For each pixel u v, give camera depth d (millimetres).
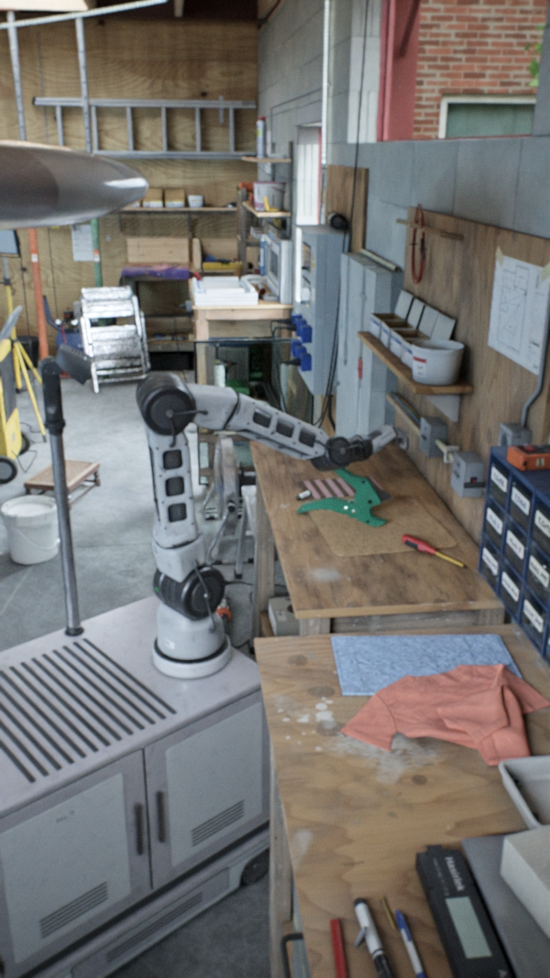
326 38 3912
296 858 1200
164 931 2018
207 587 1977
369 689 1567
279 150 5908
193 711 1900
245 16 6406
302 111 4845
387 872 1178
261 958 2033
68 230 7367
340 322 3428
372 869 1183
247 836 2153
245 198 6479
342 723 1481
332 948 1067
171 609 2016
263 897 2197
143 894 1946
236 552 4067
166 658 2022
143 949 1991
